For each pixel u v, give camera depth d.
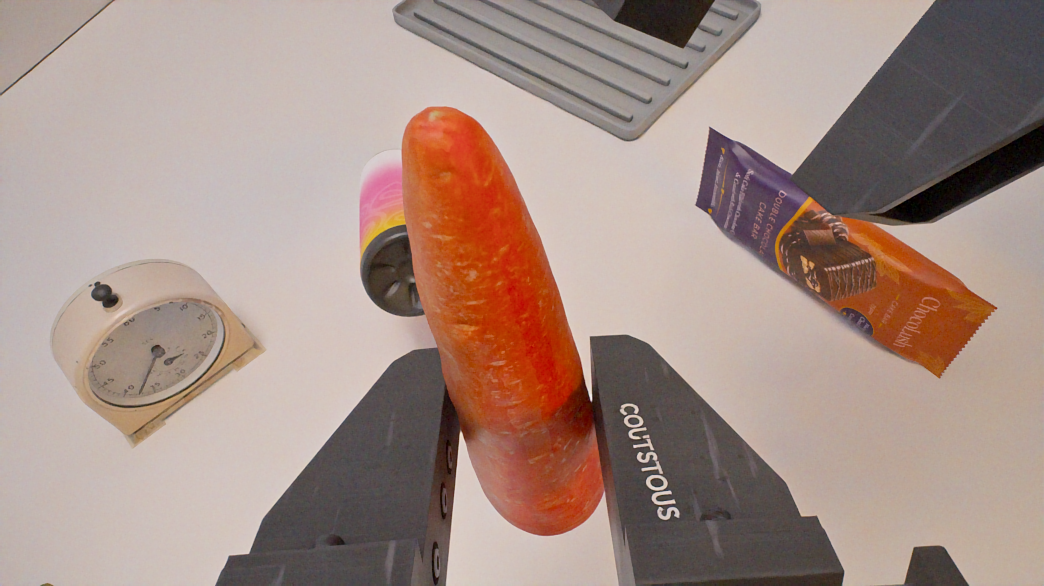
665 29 0.165
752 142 0.578
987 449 0.428
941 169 0.109
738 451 0.155
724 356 0.474
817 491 0.421
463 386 0.164
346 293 0.526
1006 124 0.103
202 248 0.560
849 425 0.442
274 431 0.469
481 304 0.140
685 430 0.162
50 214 0.592
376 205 0.430
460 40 0.674
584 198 0.559
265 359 0.500
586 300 0.507
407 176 0.126
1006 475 0.419
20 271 0.561
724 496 0.145
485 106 0.626
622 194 0.559
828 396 0.453
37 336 0.525
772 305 0.493
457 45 0.653
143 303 0.415
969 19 0.106
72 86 0.683
